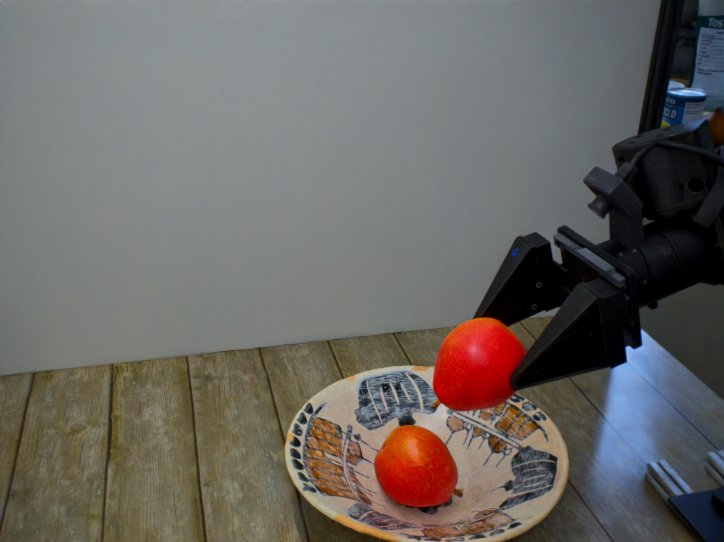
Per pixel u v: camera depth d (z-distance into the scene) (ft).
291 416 2.917
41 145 2.785
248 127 2.938
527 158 3.280
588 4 3.057
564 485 2.214
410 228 3.287
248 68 2.846
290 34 2.831
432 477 2.291
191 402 2.985
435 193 3.246
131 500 2.498
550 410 2.983
